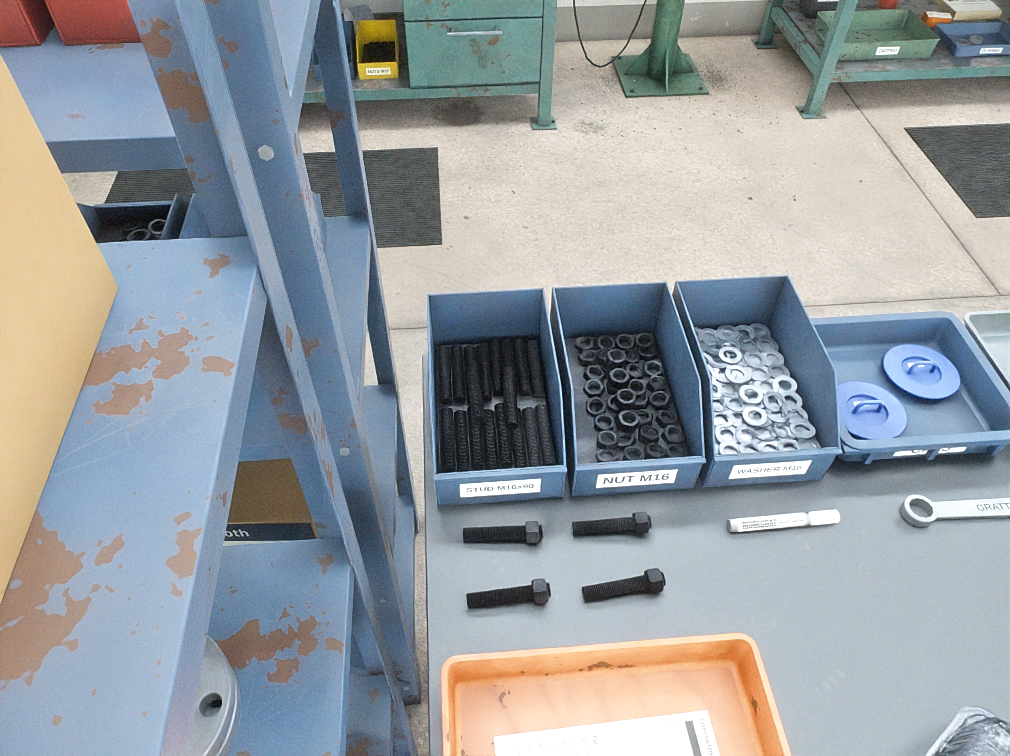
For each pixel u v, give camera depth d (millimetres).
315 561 781
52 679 308
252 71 543
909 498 889
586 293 973
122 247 490
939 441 898
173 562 343
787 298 982
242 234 500
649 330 1035
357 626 973
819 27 3160
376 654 1047
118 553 346
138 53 666
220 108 408
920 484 917
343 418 847
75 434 390
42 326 375
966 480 921
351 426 859
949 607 814
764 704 708
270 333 569
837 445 874
